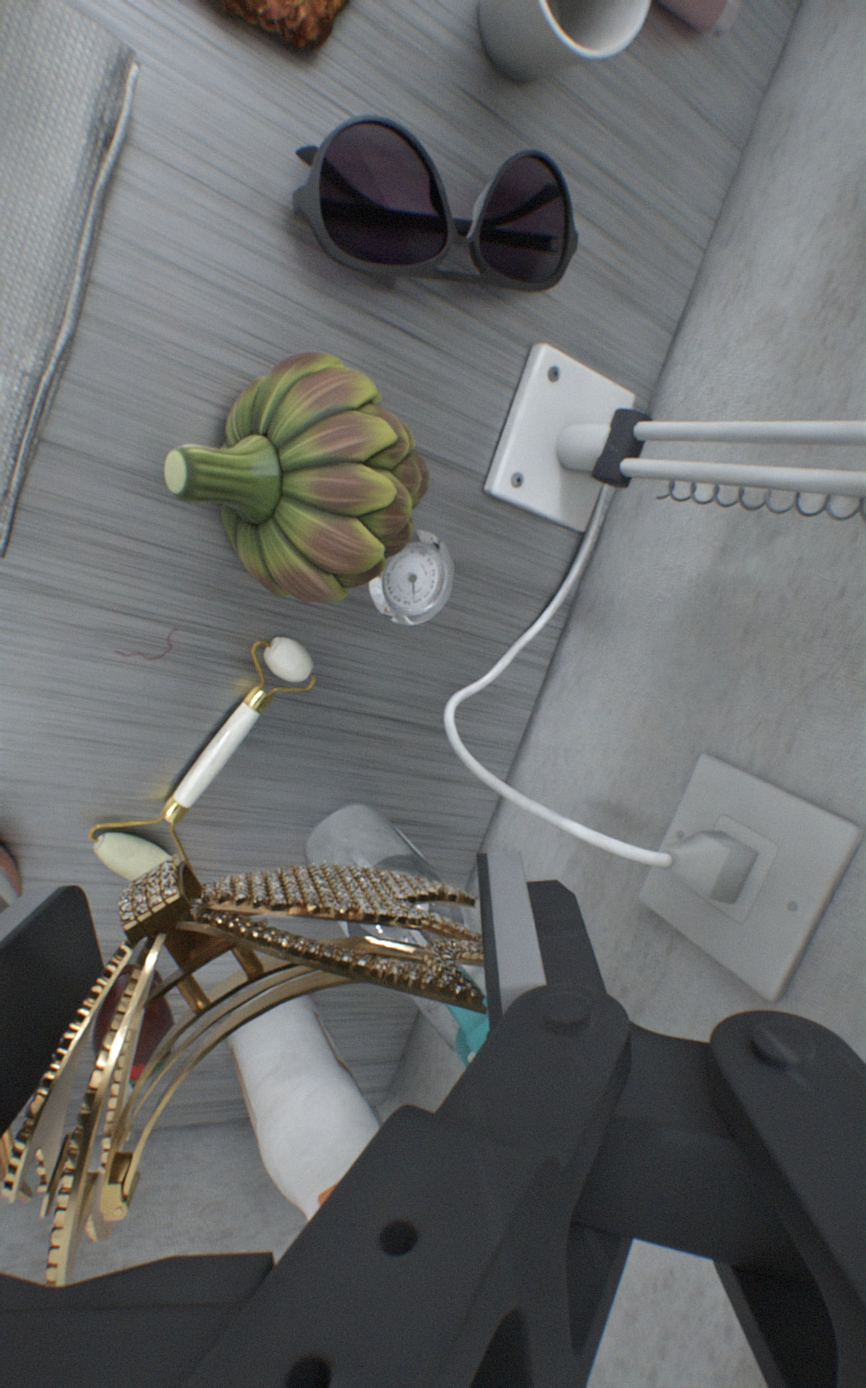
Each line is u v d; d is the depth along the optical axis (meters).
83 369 0.308
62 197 0.271
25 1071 0.103
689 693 0.387
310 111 0.312
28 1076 0.103
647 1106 0.068
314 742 0.415
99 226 0.281
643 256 0.401
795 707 0.336
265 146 0.309
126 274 0.303
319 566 0.296
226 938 0.107
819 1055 0.065
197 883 0.119
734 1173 0.064
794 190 0.387
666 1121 0.066
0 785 0.349
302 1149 0.378
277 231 0.321
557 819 0.322
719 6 0.353
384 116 0.324
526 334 0.387
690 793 0.365
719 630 0.378
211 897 0.110
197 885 0.119
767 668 0.351
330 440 0.275
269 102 0.304
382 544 0.307
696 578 0.397
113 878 0.390
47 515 0.320
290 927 0.451
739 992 0.335
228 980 0.121
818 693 0.328
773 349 0.380
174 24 0.283
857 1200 0.051
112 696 0.358
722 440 0.320
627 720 0.421
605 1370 0.359
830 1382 0.058
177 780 0.387
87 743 0.360
